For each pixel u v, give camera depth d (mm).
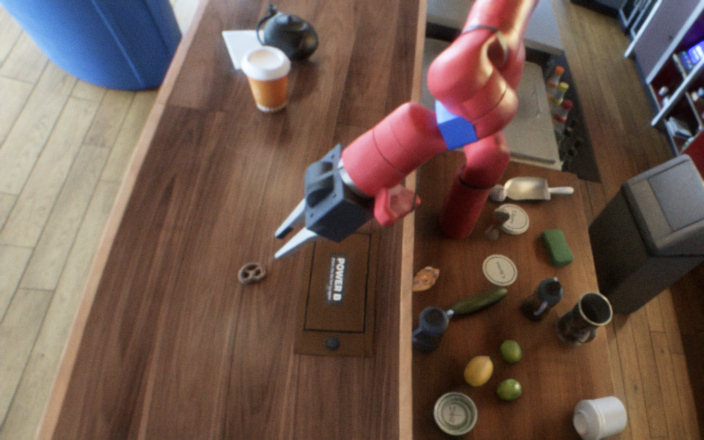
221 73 746
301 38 751
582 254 1261
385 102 854
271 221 680
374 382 652
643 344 2264
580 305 1090
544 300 1031
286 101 773
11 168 1491
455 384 997
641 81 3301
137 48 1649
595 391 1115
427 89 1298
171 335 567
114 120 1700
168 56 1774
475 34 406
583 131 2736
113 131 1682
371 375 654
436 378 987
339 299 675
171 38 1750
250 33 804
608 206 1825
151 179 629
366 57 888
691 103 2691
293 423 591
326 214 498
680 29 2722
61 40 1549
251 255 649
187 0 2075
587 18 3457
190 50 740
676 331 2381
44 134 1577
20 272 1382
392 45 930
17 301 1349
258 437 568
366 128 813
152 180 629
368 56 891
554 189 1278
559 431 1043
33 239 1432
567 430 1051
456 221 1067
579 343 1138
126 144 1682
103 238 572
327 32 879
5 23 1690
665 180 1612
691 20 2609
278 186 706
